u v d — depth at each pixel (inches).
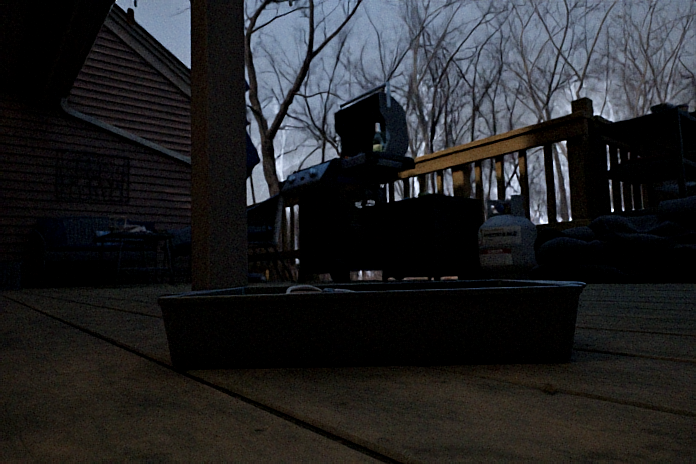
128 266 232.54
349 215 139.98
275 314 14.74
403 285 23.40
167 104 251.46
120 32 238.47
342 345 14.66
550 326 14.23
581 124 98.58
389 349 14.58
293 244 190.38
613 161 110.98
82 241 216.47
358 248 132.40
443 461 7.27
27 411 10.83
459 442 8.04
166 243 164.18
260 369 14.75
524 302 14.24
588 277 71.50
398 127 145.14
